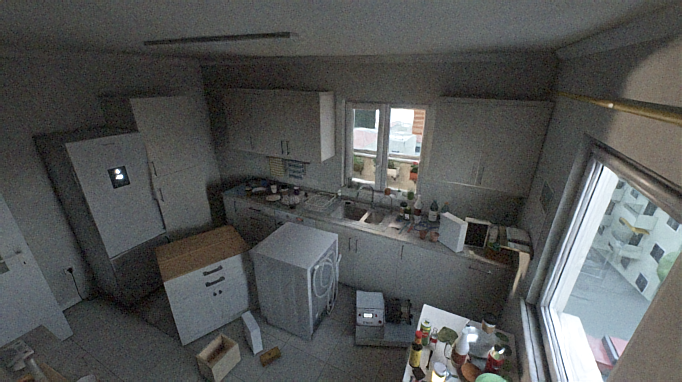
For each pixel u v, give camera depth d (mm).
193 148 3391
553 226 1590
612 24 1067
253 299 2958
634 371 727
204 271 2503
